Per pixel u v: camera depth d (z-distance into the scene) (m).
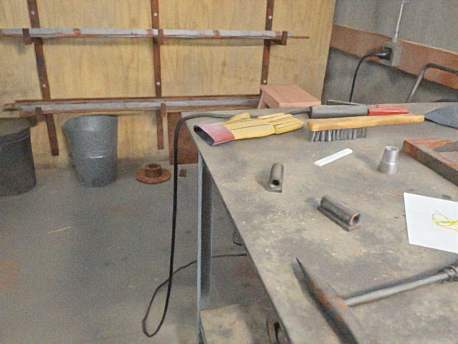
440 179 0.702
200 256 1.117
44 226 1.965
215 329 1.189
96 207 2.146
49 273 1.662
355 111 0.974
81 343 1.355
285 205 0.596
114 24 2.268
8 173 2.140
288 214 0.573
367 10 2.296
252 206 0.589
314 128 0.817
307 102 1.917
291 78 2.701
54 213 2.075
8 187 2.175
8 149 2.087
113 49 2.325
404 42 1.961
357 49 2.355
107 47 2.311
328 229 0.543
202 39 2.432
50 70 2.285
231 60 2.536
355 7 2.409
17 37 2.165
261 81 2.630
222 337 1.164
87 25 2.233
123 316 1.473
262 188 0.641
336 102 1.020
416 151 0.774
